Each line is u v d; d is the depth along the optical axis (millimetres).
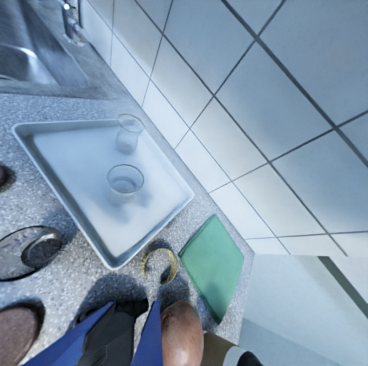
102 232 201
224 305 247
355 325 298
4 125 199
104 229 205
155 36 287
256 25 187
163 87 332
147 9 272
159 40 285
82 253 179
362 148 176
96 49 431
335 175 204
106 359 120
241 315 268
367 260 232
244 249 371
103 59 433
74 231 186
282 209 279
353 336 313
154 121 409
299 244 290
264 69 201
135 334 171
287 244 308
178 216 299
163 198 296
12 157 187
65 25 349
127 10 301
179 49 267
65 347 59
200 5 216
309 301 349
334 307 311
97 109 316
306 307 364
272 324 506
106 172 251
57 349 58
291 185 248
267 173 266
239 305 277
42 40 407
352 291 270
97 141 272
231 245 334
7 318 122
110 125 305
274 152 242
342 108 171
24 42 448
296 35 169
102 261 170
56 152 219
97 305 164
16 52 440
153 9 264
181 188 343
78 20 326
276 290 410
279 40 179
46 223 174
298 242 289
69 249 174
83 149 247
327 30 153
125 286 188
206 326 222
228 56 222
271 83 203
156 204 278
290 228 286
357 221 211
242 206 341
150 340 62
